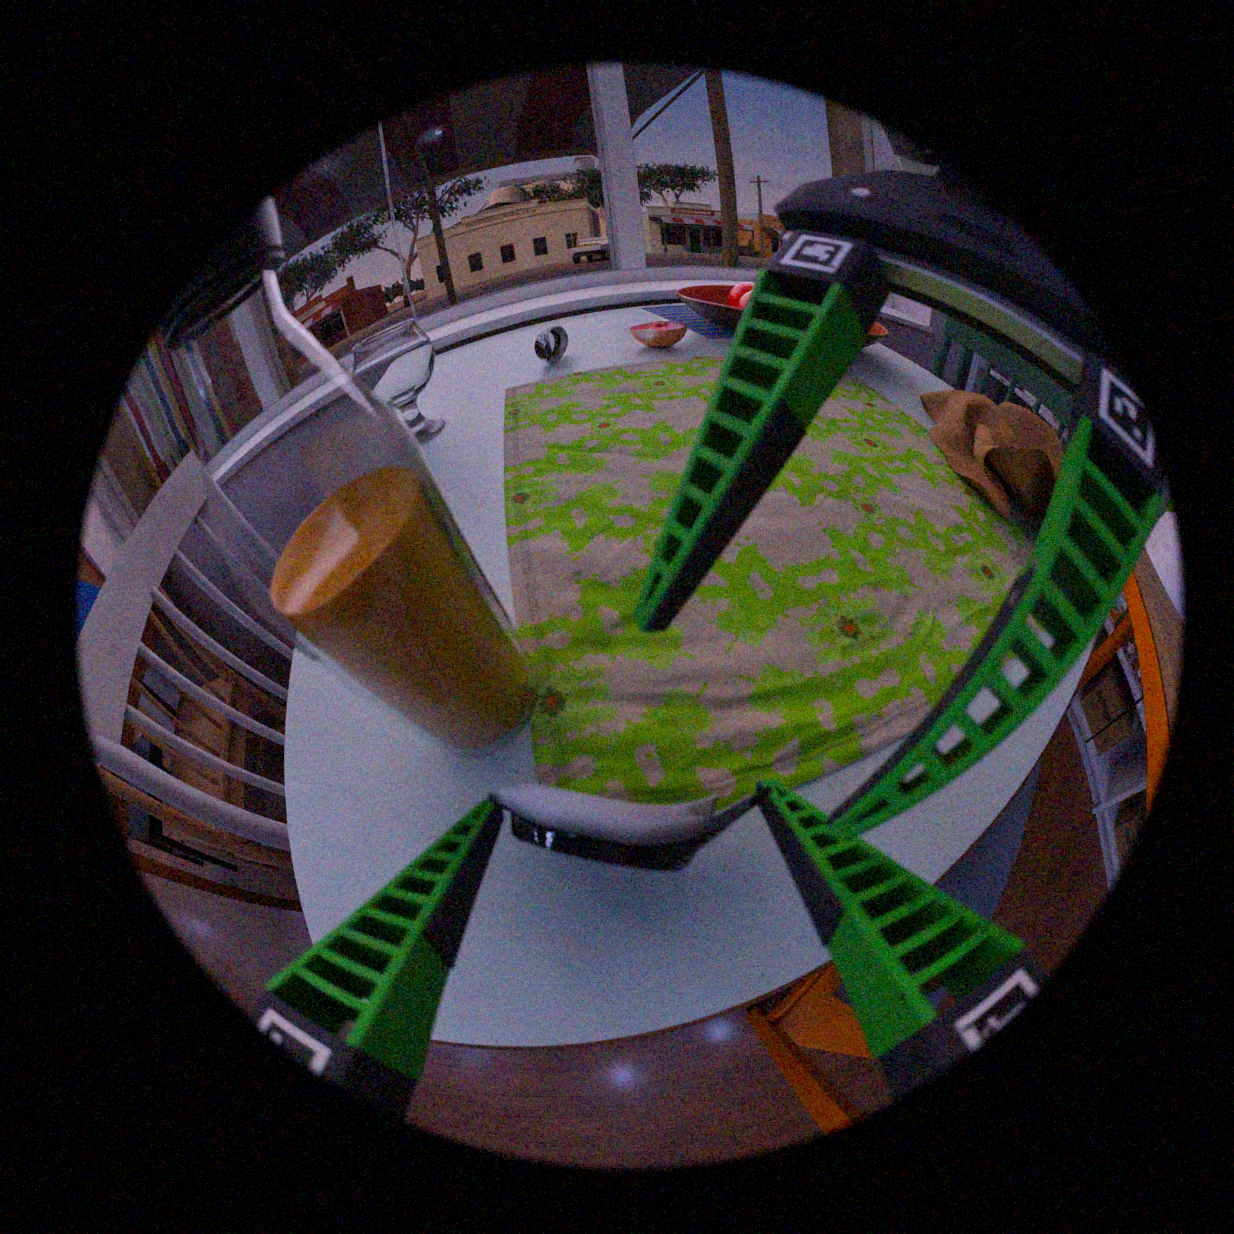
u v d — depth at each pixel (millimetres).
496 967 81
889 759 55
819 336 58
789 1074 173
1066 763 565
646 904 95
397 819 111
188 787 124
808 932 82
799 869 68
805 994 387
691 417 243
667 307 497
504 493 207
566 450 228
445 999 70
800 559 164
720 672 137
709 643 144
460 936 57
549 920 92
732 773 116
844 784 109
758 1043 392
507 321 486
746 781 114
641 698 134
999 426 179
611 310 505
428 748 128
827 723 122
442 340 468
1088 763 491
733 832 106
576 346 374
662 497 193
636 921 92
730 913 90
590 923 92
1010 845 367
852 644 138
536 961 83
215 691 431
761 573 161
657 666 140
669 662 141
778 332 63
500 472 223
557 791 80
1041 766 609
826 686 129
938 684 123
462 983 75
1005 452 142
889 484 195
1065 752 589
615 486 201
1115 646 277
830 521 177
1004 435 177
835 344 62
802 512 182
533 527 188
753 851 101
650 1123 220
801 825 77
